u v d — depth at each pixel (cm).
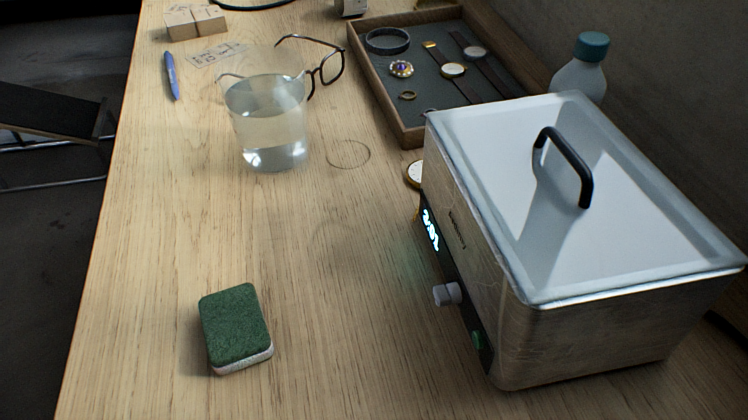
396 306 45.2
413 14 80.6
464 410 38.6
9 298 152.4
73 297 151.8
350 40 78.3
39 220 174.8
